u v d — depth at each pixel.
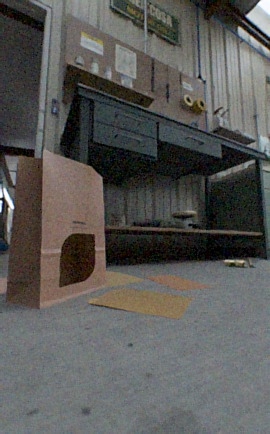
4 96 4.842
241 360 0.216
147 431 0.134
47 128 1.573
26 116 5.660
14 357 0.221
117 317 0.341
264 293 0.510
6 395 0.166
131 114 1.111
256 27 3.082
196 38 2.574
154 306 0.392
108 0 1.985
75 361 0.214
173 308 0.379
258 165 1.708
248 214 1.896
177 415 0.147
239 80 2.932
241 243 1.940
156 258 1.708
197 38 2.495
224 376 0.190
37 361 0.213
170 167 1.633
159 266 1.108
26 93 4.792
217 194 2.232
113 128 1.047
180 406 0.155
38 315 0.350
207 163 1.565
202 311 0.373
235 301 0.438
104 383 0.180
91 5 1.886
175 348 0.241
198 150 1.335
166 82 2.144
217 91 2.660
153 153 1.153
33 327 0.300
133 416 0.146
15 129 6.263
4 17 3.155
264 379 0.186
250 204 1.885
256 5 3.303
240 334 0.279
